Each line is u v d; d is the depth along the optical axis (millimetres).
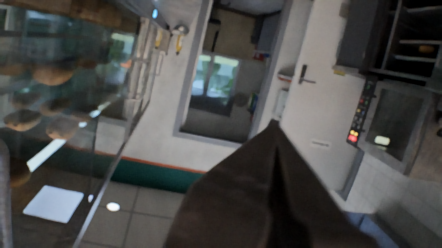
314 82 2435
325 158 2717
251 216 59
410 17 1733
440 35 1800
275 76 3523
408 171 1467
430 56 1704
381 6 1862
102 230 2596
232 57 6142
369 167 2545
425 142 1434
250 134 3705
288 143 105
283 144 103
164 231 2859
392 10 1881
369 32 1916
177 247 55
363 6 2030
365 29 1968
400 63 1807
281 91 3520
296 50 3476
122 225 2762
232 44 6101
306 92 2518
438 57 1242
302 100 2531
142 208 3160
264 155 93
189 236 55
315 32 2392
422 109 1413
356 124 1984
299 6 3342
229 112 6473
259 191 76
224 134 6588
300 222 66
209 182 72
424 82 1529
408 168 1461
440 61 1273
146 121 3440
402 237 1964
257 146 97
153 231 2810
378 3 1856
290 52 3472
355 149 2744
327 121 2620
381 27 1871
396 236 1980
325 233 60
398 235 2001
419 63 1728
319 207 77
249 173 82
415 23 1749
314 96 2538
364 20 1995
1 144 164
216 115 6449
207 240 55
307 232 61
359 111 1976
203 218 56
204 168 3699
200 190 61
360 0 2079
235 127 6583
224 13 5911
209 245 55
